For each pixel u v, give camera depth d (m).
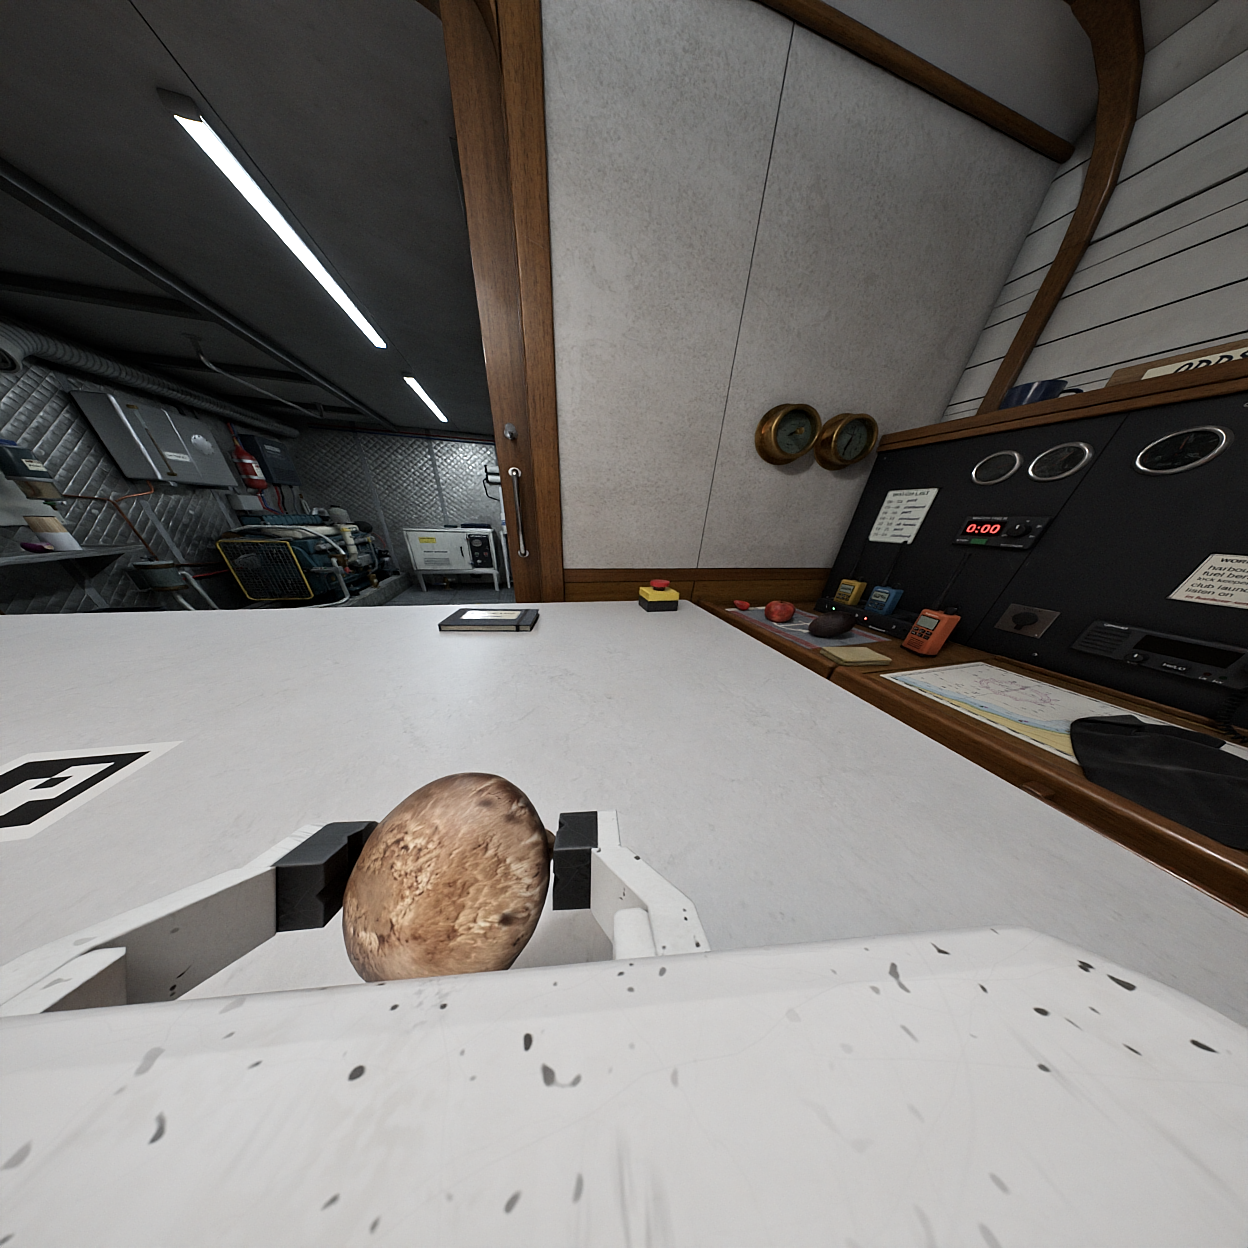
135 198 0.884
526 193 0.498
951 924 0.169
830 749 0.296
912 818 0.229
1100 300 0.631
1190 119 0.519
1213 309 0.531
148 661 0.403
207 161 0.779
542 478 0.701
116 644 0.445
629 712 0.340
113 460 1.796
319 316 1.405
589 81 0.467
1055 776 0.320
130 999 0.050
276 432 2.863
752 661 0.476
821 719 0.342
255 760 0.256
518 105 0.457
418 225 0.931
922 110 0.568
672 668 0.444
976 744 0.374
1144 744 0.395
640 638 0.548
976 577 0.712
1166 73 0.512
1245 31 0.461
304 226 0.951
